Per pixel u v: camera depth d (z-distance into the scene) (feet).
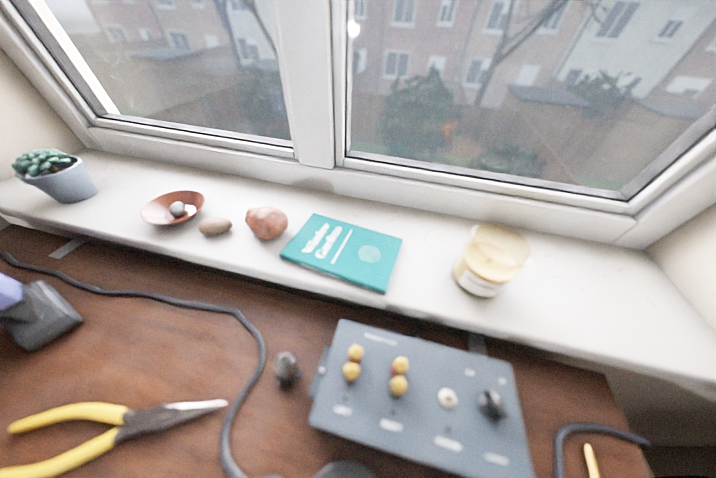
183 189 1.458
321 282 1.021
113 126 1.620
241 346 1.001
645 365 0.843
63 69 1.433
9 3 1.212
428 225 1.323
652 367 0.840
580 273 1.125
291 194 1.473
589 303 1.008
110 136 1.627
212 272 1.489
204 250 1.118
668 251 1.155
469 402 0.771
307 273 1.051
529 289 1.046
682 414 1.315
